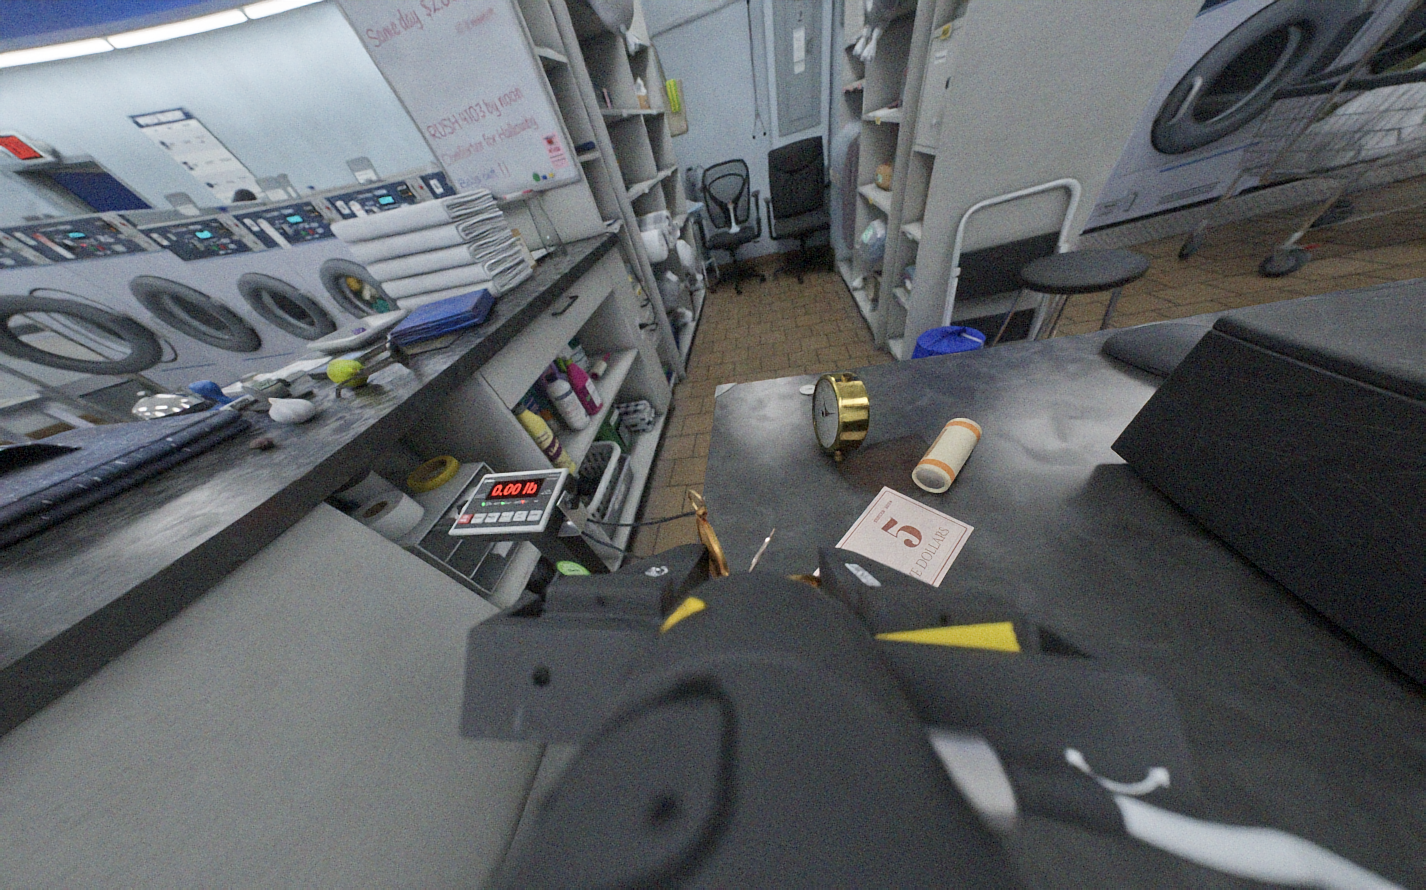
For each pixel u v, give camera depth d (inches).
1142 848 6.25
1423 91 67.87
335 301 122.01
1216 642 7.78
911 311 72.10
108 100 157.50
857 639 2.47
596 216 65.30
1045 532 9.85
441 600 28.91
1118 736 2.81
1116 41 49.02
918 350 64.02
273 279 120.47
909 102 62.66
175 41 143.11
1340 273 76.25
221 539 18.94
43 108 162.78
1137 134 88.70
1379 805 6.39
